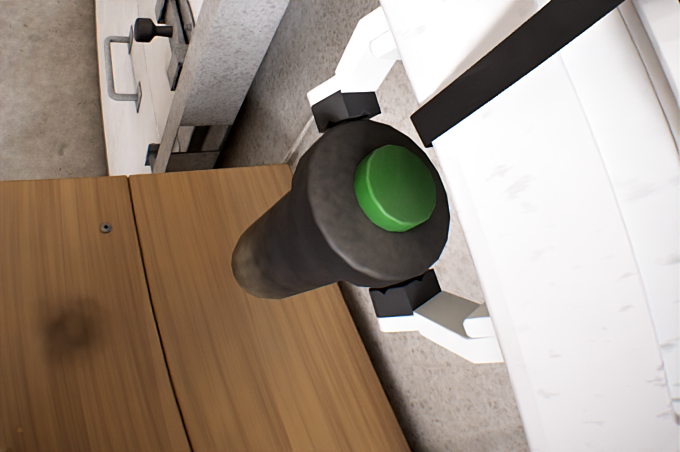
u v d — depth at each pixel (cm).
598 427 7.9
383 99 30.2
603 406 7.9
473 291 23.5
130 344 22.1
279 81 42.6
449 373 24.5
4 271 21.2
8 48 128.4
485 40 10.1
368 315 31.1
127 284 24.4
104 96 121.0
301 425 22.7
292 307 28.1
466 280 23.9
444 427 24.4
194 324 24.6
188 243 28.1
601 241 8.3
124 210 27.6
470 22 10.4
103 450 17.4
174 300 25.0
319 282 15.5
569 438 8.4
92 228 25.7
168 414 20.3
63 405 18.1
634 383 7.5
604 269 8.2
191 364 22.8
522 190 9.5
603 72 8.6
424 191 13.2
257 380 23.7
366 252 12.1
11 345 18.8
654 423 7.1
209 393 22.0
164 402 20.6
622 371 7.8
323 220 12.1
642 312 7.6
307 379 25.0
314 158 13.0
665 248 7.6
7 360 18.2
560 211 9.0
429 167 15.0
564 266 8.8
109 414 18.9
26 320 20.1
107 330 22.0
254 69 37.2
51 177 108.6
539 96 9.3
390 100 29.6
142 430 19.1
